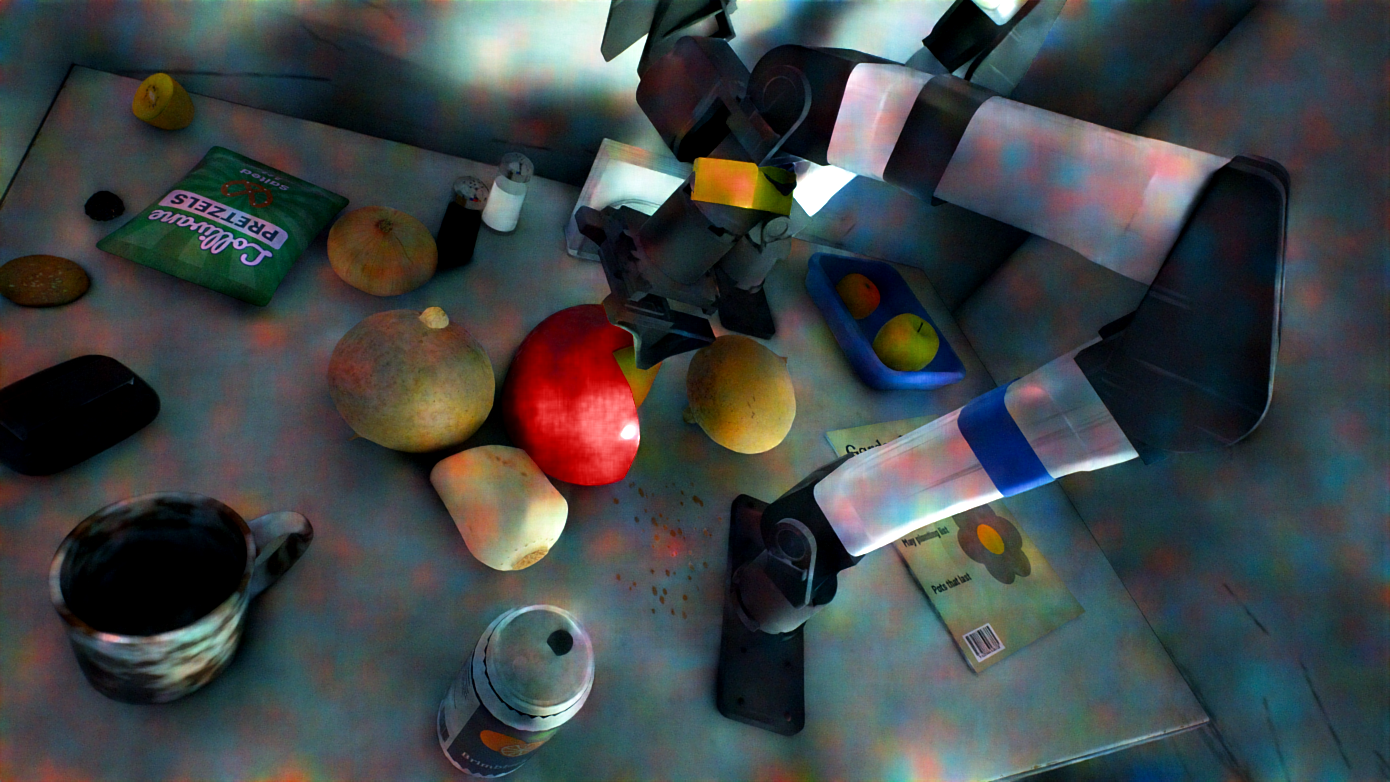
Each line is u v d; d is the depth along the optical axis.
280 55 0.708
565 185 0.877
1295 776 0.842
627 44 0.603
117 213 0.558
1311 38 0.899
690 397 0.664
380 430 0.489
